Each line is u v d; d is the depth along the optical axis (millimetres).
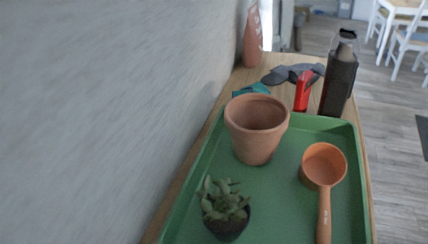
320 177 450
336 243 350
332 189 435
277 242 370
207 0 520
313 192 436
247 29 745
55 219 219
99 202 288
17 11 154
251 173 490
